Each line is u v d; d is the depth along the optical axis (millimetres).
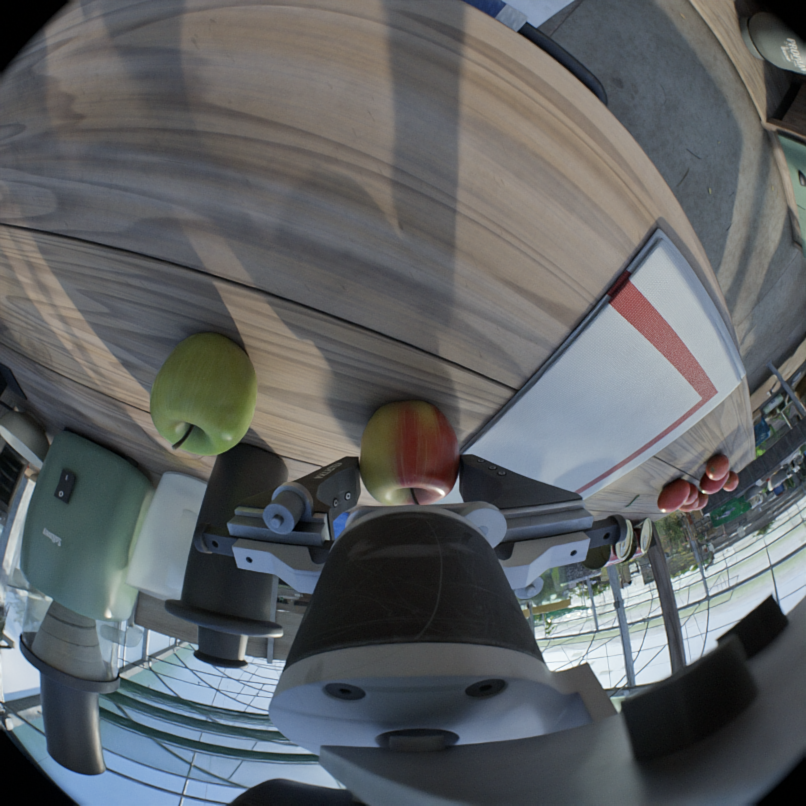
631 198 91
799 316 931
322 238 109
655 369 166
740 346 1235
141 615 772
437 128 78
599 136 73
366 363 164
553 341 156
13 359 110
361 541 67
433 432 165
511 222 107
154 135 56
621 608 2614
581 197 95
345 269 121
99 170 55
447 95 68
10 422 130
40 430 183
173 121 55
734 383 182
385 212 103
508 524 100
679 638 395
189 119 58
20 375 128
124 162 59
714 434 269
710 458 332
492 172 91
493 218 106
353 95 66
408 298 135
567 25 300
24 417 156
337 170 88
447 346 157
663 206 90
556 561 91
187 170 74
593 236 108
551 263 120
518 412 196
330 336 149
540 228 108
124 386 162
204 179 80
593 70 408
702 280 116
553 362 163
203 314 129
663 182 81
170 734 568
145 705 768
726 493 1519
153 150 61
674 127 471
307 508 102
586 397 186
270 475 218
